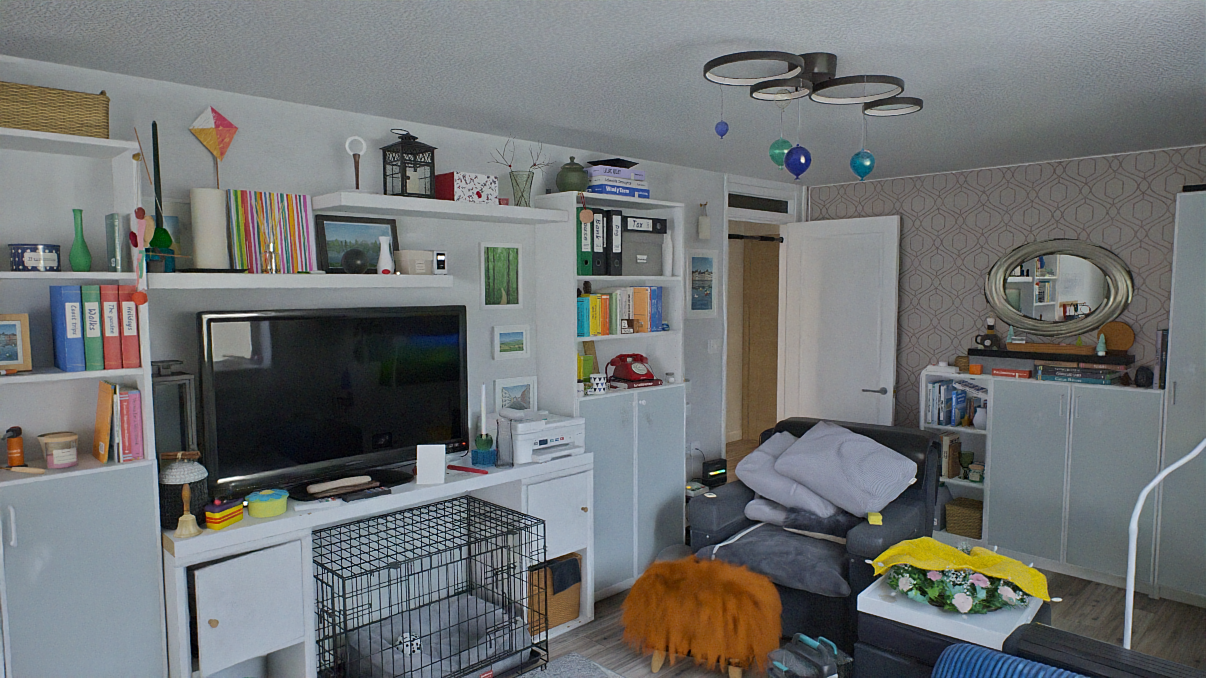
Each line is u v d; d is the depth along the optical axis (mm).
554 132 3431
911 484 3503
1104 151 3981
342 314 2821
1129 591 2265
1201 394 3597
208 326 2502
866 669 2713
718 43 2169
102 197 2428
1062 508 4053
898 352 4965
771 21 1988
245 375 2598
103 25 2000
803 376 5250
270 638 2468
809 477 3390
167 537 2316
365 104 2886
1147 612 3637
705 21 1986
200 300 2666
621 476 3779
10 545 2088
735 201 6336
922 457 3463
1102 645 1983
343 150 2997
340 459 2851
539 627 3064
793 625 3253
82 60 2310
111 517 2252
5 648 2091
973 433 4634
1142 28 2053
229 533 2377
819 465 3397
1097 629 3461
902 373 4954
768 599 2927
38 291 2327
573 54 2267
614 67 2405
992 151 3968
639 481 3874
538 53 2256
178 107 2583
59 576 2171
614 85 2623
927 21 1992
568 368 3567
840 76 2519
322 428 2799
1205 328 3572
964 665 1916
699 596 2936
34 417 2338
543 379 3707
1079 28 2052
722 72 2466
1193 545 3654
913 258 4857
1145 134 3527
